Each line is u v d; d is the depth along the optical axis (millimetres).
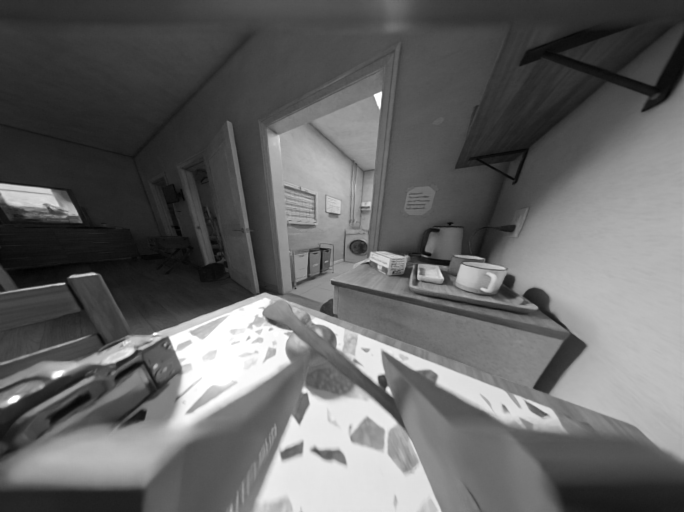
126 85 1455
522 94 307
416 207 832
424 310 325
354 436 131
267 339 242
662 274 166
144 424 136
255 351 219
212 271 2017
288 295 1676
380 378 183
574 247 272
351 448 124
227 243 1859
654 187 187
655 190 186
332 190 2594
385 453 122
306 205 2091
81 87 1488
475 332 288
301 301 1546
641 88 203
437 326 320
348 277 450
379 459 119
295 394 71
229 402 50
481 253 717
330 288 1900
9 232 2050
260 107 1172
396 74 715
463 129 666
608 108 267
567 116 361
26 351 874
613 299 202
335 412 148
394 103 760
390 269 470
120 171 2927
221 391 165
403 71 712
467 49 602
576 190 293
